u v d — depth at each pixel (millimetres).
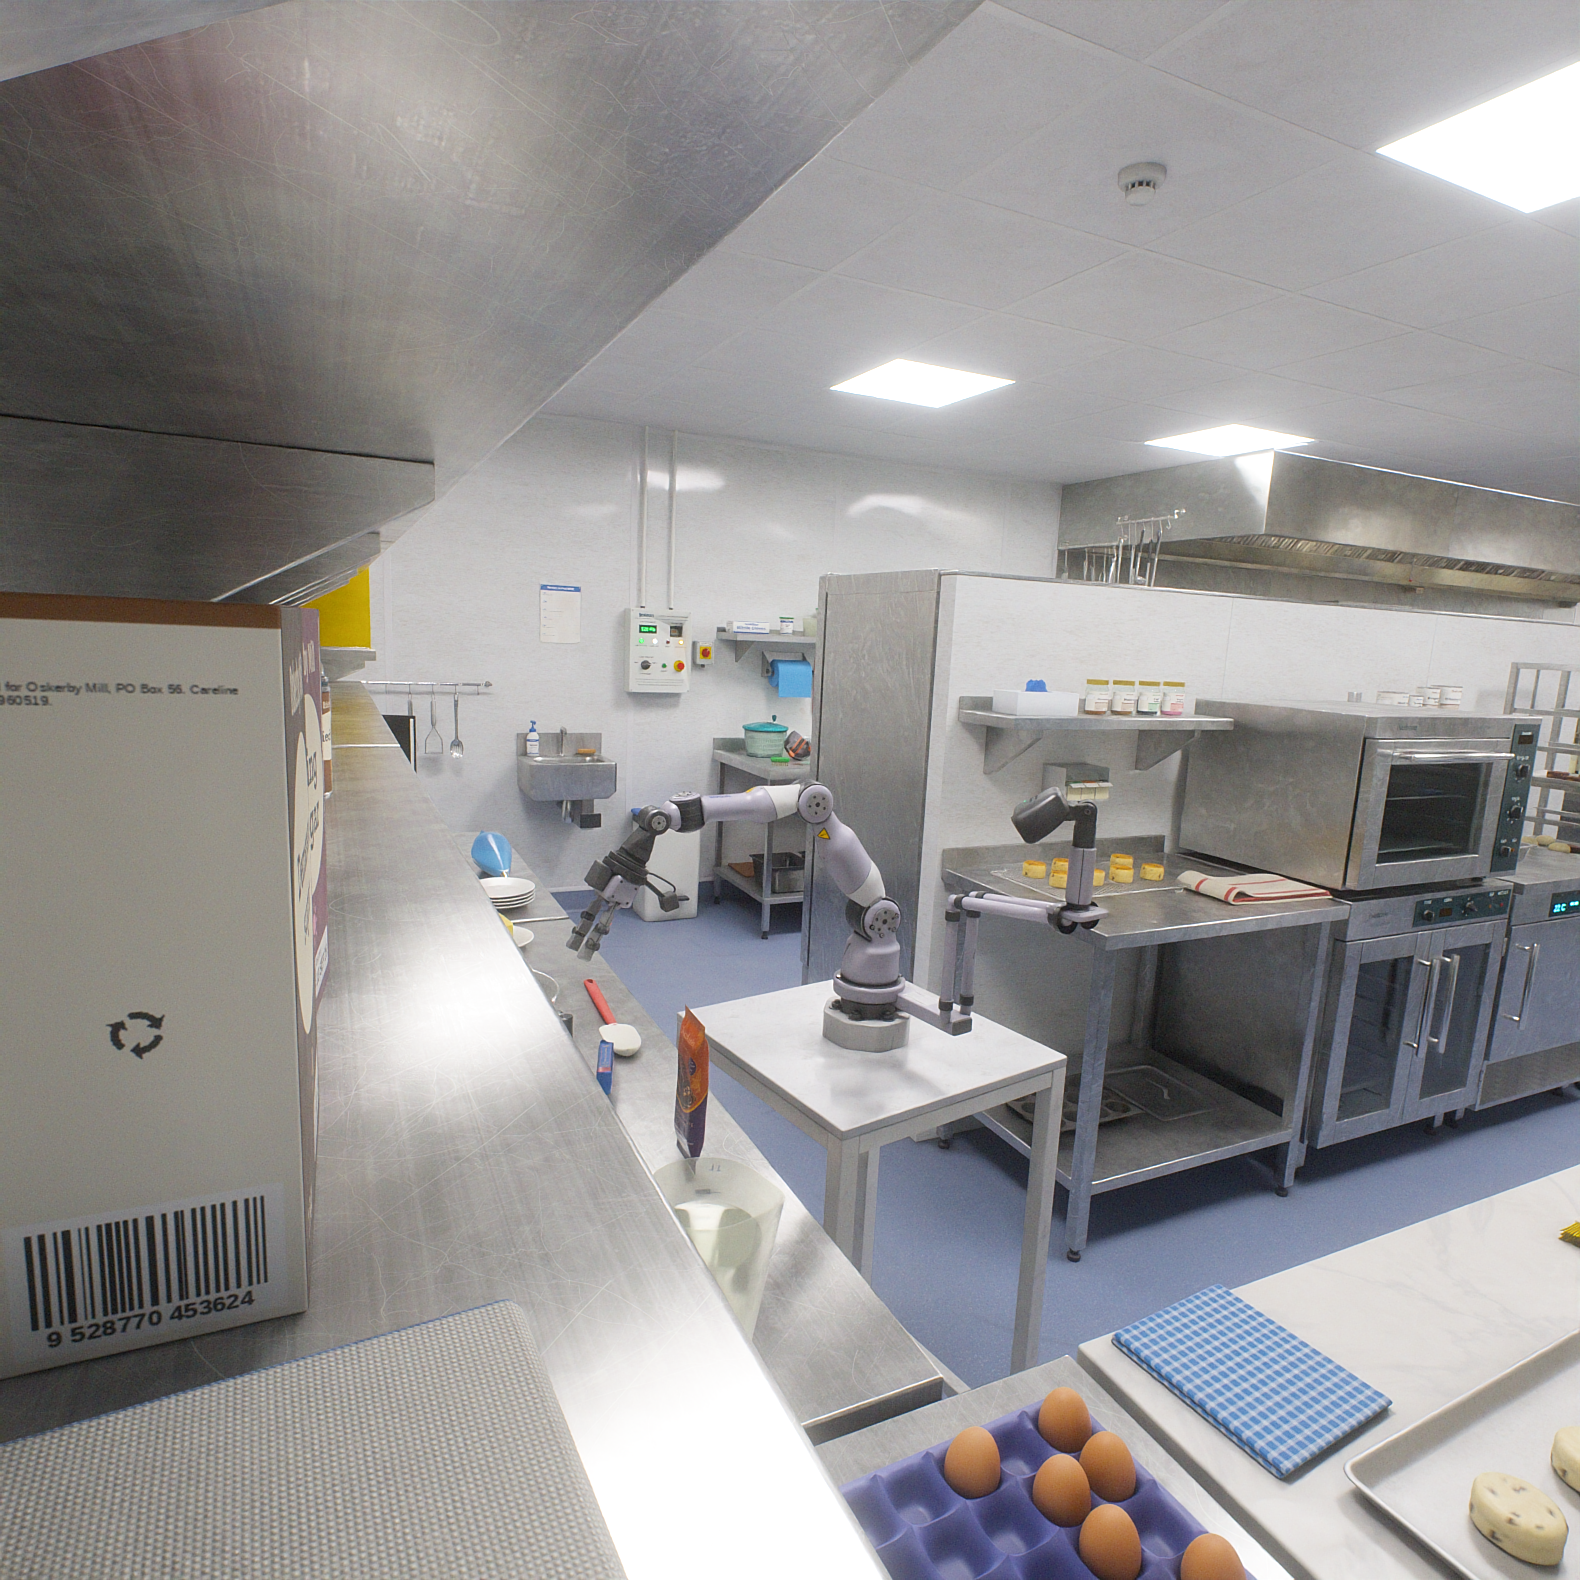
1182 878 2816
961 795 2924
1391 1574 729
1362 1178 2985
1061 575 6419
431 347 387
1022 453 5306
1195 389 3846
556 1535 178
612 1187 346
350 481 659
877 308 3078
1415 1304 1037
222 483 627
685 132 210
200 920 249
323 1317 276
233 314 356
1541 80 1725
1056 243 2516
